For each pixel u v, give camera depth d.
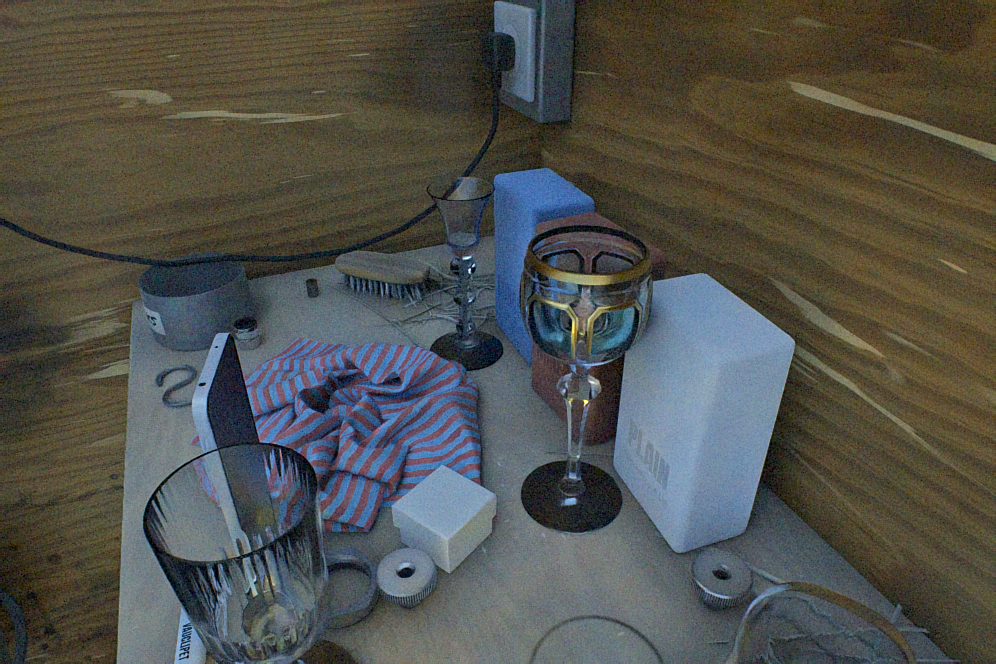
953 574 0.390
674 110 0.534
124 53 0.664
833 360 0.440
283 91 0.740
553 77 0.654
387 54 0.765
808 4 0.398
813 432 0.470
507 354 0.684
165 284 0.735
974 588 0.379
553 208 0.580
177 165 0.733
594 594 0.443
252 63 0.715
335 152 0.795
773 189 0.457
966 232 0.341
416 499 0.465
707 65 0.489
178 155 0.729
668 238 0.579
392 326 0.731
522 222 0.603
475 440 0.545
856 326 0.418
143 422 0.594
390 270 0.761
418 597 0.413
